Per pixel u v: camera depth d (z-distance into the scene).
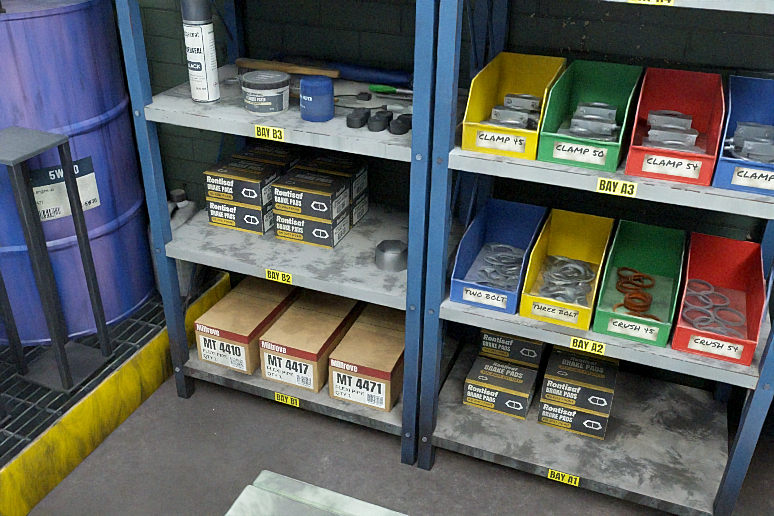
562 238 1.804
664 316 1.602
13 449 1.689
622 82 1.586
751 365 1.460
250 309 2.061
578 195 1.879
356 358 1.872
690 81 1.536
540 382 2.004
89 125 1.864
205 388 2.146
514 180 1.925
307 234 1.858
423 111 1.433
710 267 1.701
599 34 1.685
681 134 1.420
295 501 0.549
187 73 2.150
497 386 1.869
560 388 1.786
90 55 1.825
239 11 1.970
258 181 1.845
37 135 1.681
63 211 1.896
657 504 1.658
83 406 1.846
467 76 1.844
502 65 1.664
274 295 2.127
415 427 1.830
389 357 1.877
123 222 2.054
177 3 2.056
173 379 2.180
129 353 2.025
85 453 1.888
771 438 1.991
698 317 1.583
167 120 1.675
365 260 1.807
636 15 1.638
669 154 1.327
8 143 1.634
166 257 1.876
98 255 2.013
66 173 1.711
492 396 1.876
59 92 1.779
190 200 2.368
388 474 1.863
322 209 1.806
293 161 1.987
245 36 2.024
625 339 1.531
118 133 1.984
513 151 1.434
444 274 1.613
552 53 1.742
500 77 1.678
